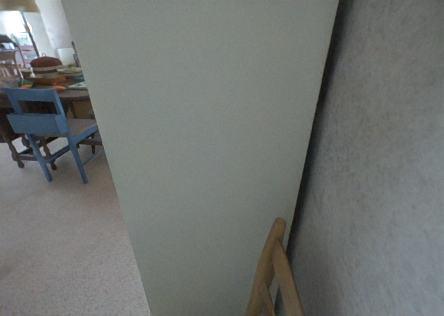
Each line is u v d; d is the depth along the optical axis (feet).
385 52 0.645
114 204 5.700
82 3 0.917
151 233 1.554
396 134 0.576
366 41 0.755
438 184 0.446
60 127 5.392
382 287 0.599
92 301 3.695
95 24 0.950
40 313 3.549
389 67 0.622
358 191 0.747
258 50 0.935
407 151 0.533
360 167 0.744
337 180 0.921
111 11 0.920
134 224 1.528
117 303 3.670
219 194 1.327
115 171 1.322
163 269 1.742
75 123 6.547
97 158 7.682
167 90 1.057
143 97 1.085
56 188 6.235
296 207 1.590
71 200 5.812
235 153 1.183
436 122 0.459
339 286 0.847
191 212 1.420
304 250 1.328
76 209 5.528
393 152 0.583
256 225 1.418
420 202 0.487
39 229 4.981
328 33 0.881
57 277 4.042
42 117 5.240
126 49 0.986
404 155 0.543
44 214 5.374
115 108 1.128
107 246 4.609
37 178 6.635
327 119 1.078
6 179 6.580
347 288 0.785
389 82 0.617
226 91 1.031
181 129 1.148
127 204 1.443
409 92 0.539
